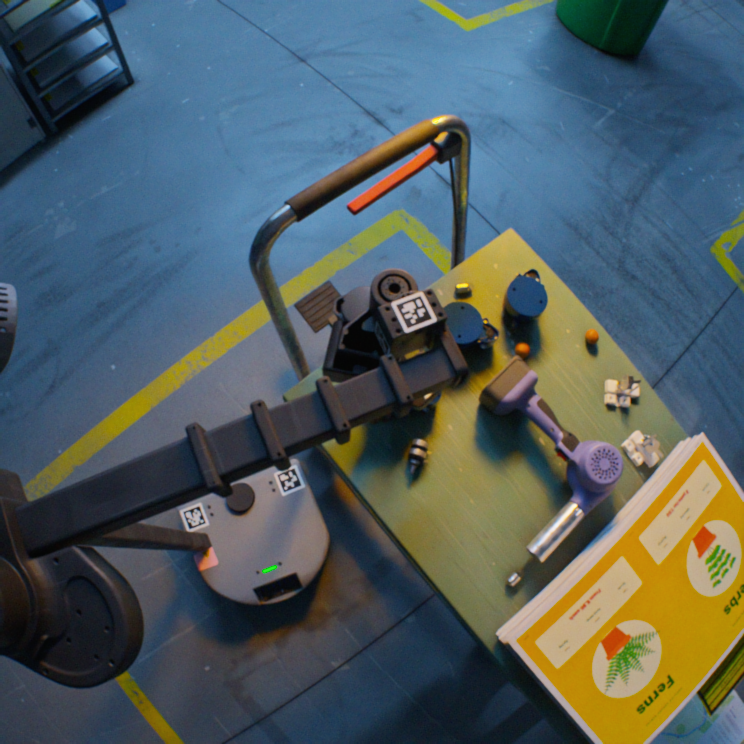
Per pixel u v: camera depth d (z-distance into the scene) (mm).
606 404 875
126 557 1526
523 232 1794
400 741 1382
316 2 2146
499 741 1372
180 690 1423
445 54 2036
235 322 1711
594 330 886
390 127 1915
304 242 1783
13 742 1344
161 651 1454
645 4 1714
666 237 1801
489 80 1995
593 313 1716
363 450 860
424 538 824
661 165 1896
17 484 502
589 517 827
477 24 2103
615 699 672
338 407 471
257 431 471
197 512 1405
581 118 1949
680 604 706
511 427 867
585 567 728
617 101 1989
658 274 1759
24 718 1373
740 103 2052
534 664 693
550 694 689
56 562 443
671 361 1673
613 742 652
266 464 483
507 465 851
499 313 917
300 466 1441
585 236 1794
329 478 1587
